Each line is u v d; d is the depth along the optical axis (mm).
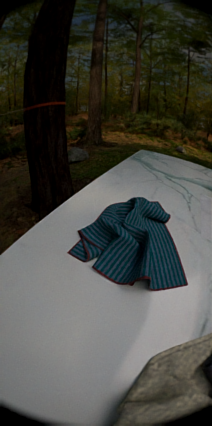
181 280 235
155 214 365
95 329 168
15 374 68
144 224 367
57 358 118
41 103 902
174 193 518
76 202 446
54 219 377
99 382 88
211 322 149
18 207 1748
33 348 123
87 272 257
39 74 721
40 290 216
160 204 449
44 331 154
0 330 130
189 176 689
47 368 98
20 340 128
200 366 78
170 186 566
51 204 1483
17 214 1625
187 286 223
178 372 80
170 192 522
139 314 189
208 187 598
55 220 374
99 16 1328
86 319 182
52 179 1365
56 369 100
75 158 3087
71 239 324
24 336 137
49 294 212
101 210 416
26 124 1019
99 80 3399
